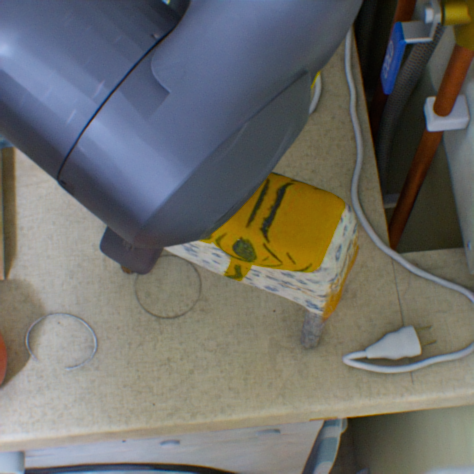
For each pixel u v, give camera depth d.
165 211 0.486
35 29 0.479
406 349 0.929
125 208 0.492
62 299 0.958
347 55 1.043
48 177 1.000
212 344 0.944
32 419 0.919
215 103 0.479
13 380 0.931
